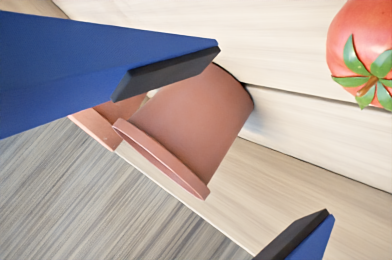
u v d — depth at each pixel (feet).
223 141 1.249
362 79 0.558
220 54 1.188
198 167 1.196
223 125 1.232
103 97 0.317
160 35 0.321
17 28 0.247
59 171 3.817
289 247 0.296
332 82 0.897
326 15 0.722
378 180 1.176
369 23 0.504
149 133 1.171
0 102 0.231
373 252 1.108
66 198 3.340
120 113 1.712
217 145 1.231
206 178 1.245
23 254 3.191
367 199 1.221
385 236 1.116
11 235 3.535
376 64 0.505
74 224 3.001
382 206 1.177
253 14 0.884
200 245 2.056
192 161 1.180
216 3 0.953
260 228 1.403
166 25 1.287
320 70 0.890
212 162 1.237
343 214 1.239
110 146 1.724
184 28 1.208
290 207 1.381
